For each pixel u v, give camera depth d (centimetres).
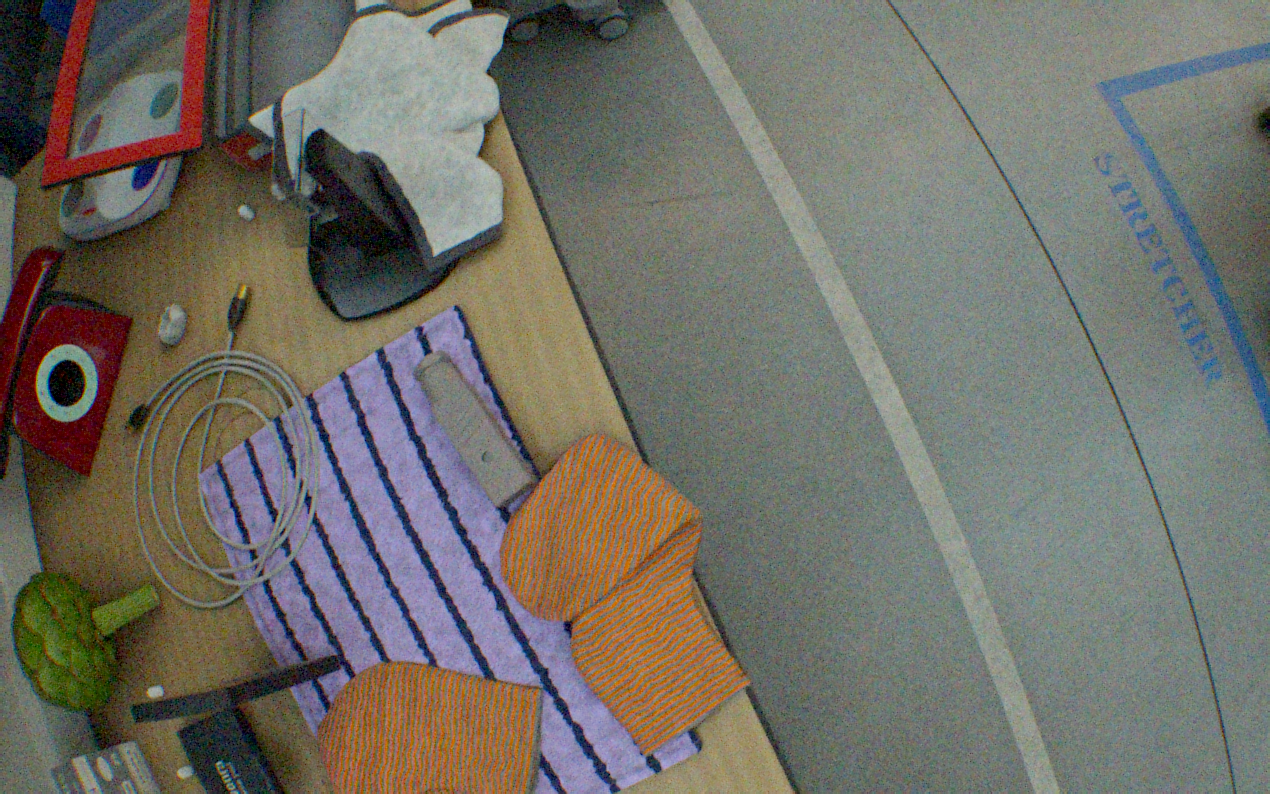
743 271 137.1
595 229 138.5
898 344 134.9
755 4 147.7
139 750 40.9
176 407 45.8
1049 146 142.4
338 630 42.9
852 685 124.7
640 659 42.1
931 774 121.5
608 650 41.5
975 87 144.6
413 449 44.9
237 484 44.4
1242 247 139.4
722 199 139.5
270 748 41.7
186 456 45.2
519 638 43.0
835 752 122.5
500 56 145.6
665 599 42.9
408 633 43.0
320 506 44.3
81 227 44.5
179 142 40.4
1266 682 122.4
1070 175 141.3
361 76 42.8
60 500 44.4
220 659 42.7
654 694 41.8
